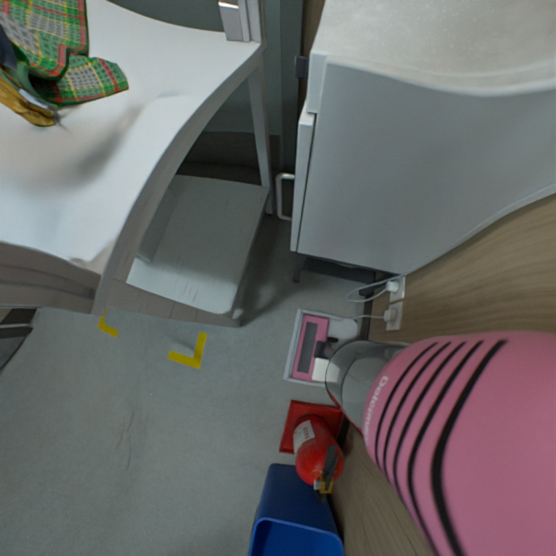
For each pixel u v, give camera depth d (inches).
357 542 14.92
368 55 5.25
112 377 33.24
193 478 28.47
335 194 13.04
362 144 8.79
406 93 5.36
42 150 8.61
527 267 7.63
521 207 8.24
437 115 5.67
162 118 8.69
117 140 8.50
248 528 26.05
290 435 31.01
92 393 32.00
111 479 27.91
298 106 27.26
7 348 32.69
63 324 35.57
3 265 3.40
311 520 16.27
